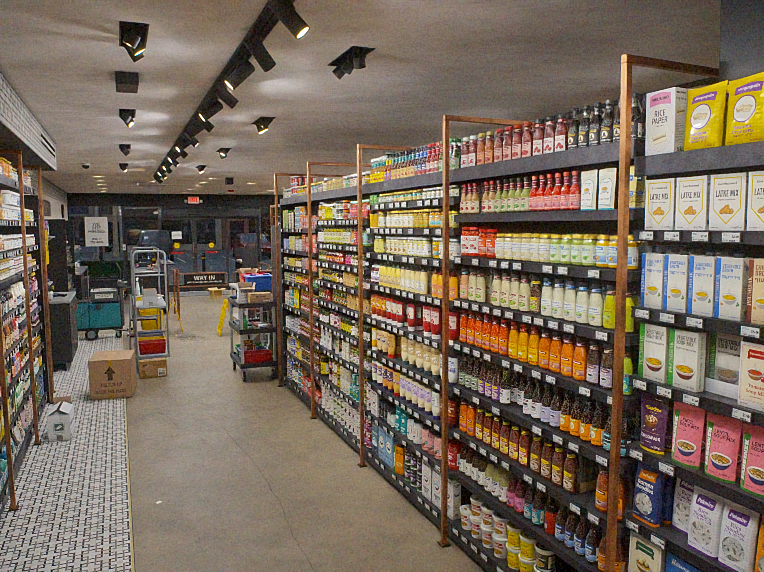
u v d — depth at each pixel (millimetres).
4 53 3139
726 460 1905
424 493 3892
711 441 1959
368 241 4608
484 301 3196
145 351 7722
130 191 15582
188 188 14647
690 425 2037
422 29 2867
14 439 4635
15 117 3997
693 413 2034
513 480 3012
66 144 6660
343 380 5231
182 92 4168
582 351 2509
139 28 2763
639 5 2533
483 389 3214
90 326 9950
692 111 1975
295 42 3058
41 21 2665
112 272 16832
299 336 6403
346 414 5218
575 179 2508
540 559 2823
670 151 2048
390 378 4317
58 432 5236
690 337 2004
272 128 5770
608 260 2340
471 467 3381
